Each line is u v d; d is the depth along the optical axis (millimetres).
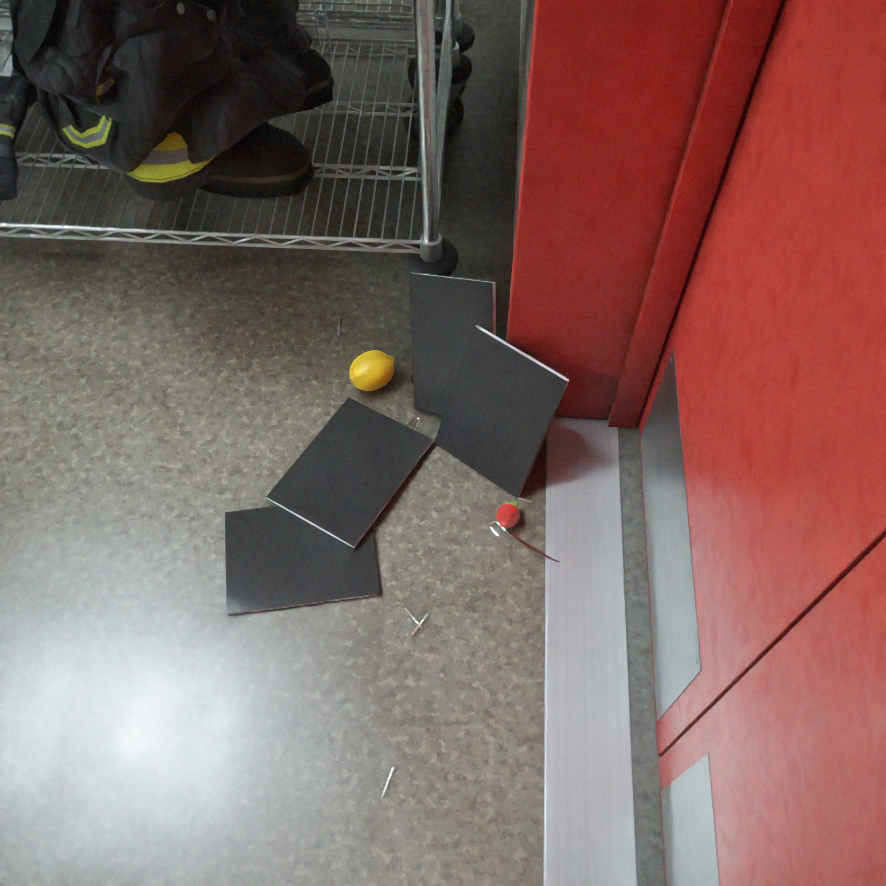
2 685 1261
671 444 1200
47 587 1336
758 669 798
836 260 666
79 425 1484
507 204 1736
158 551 1365
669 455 1209
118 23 1178
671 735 1120
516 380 1316
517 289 1209
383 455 1430
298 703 1244
